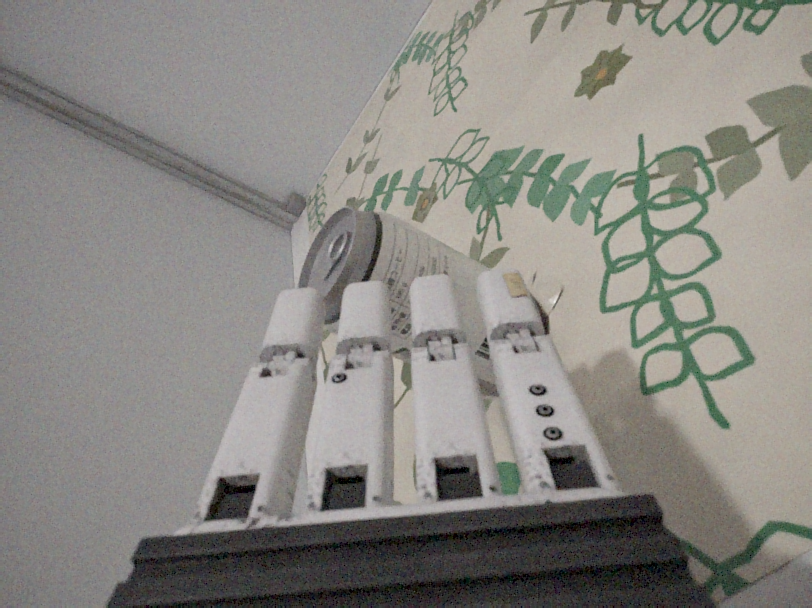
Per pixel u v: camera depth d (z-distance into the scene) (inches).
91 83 20.68
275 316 5.85
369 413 4.36
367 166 20.14
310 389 5.12
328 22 21.15
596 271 9.17
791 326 6.43
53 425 11.69
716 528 6.28
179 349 15.62
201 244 20.23
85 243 16.48
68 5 19.03
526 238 11.09
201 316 17.25
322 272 8.29
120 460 12.04
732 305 7.11
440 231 14.03
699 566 6.27
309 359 5.24
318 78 22.35
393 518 2.93
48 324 13.52
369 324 5.55
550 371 4.61
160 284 17.19
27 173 17.22
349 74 22.51
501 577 2.56
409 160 17.28
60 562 9.87
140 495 11.73
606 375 8.29
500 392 4.85
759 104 7.82
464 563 2.63
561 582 2.55
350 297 6.01
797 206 6.89
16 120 18.92
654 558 2.55
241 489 4.16
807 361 6.15
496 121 13.75
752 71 8.12
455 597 2.53
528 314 5.44
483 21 16.63
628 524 2.81
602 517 2.80
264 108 22.62
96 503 11.04
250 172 24.18
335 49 21.81
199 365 15.63
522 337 5.28
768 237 7.05
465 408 4.30
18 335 12.78
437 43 19.15
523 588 2.54
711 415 6.80
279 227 25.12
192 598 2.59
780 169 7.26
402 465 11.54
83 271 15.58
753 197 7.42
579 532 2.80
